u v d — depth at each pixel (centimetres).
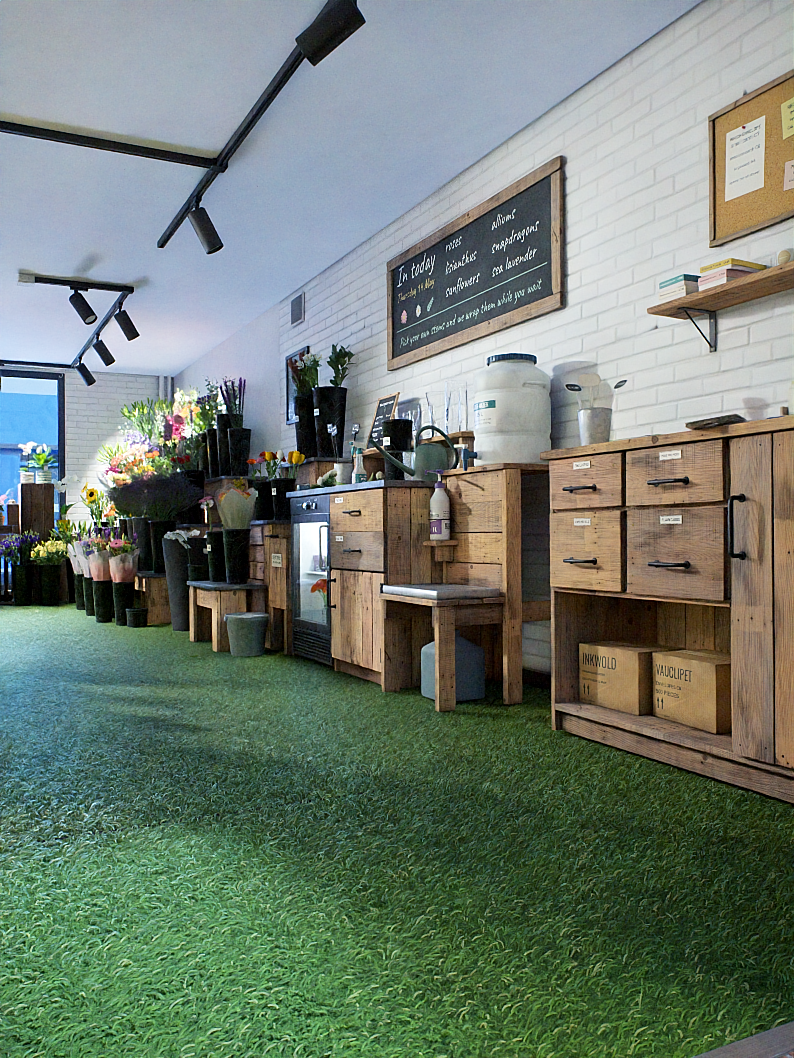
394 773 241.4
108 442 938.9
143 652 493.7
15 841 191.5
